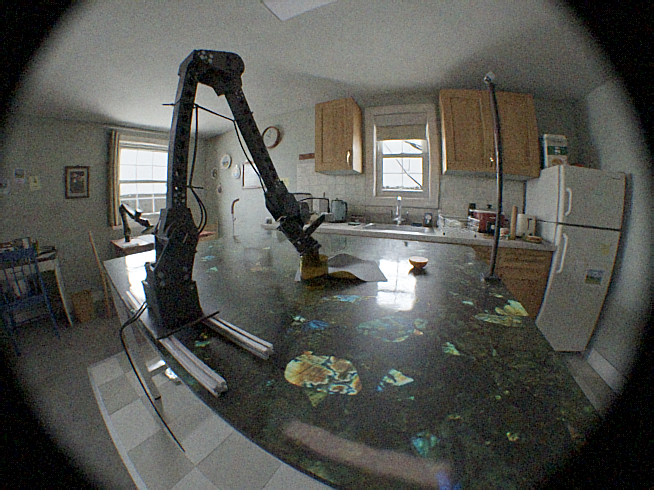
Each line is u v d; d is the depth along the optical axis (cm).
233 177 287.0
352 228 162.1
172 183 32.1
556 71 73.0
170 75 119.4
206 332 33.9
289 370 26.6
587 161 92.7
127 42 68.9
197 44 93.3
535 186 117.0
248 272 68.8
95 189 166.3
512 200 144.1
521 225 115.6
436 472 10.5
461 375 22.4
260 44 106.3
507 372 20.2
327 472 12.0
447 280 59.4
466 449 11.8
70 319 111.8
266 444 14.8
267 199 56.5
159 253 35.5
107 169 174.1
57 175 121.6
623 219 61.3
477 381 20.5
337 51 118.1
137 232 224.9
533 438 9.9
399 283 59.4
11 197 81.1
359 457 13.5
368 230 151.5
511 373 19.8
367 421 17.9
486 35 72.2
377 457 13.3
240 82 41.0
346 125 174.6
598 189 67.0
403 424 16.8
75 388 62.8
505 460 9.2
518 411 13.7
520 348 24.1
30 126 85.3
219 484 45.9
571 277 82.8
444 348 29.1
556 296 89.1
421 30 85.2
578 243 78.9
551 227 95.8
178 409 79.6
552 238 94.1
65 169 128.0
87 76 79.7
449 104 132.7
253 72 141.1
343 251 100.2
